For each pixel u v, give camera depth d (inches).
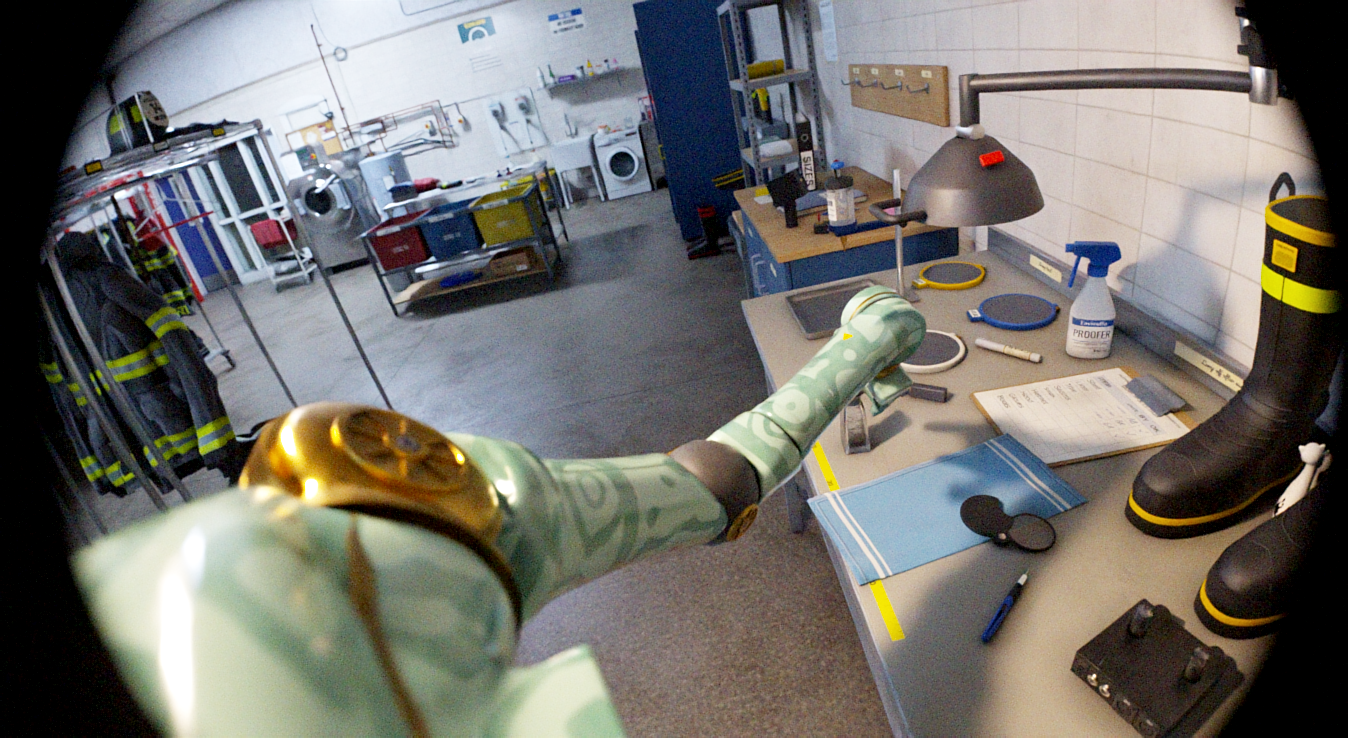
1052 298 50.62
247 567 3.80
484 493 9.61
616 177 300.95
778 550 76.49
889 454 37.19
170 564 3.50
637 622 70.73
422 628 6.00
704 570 76.02
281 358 191.12
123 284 56.14
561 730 5.72
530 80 298.09
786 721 56.08
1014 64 50.96
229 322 257.80
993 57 54.05
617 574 78.35
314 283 287.32
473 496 9.24
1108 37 38.21
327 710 3.09
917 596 27.60
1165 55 33.43
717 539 18.51
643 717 59.43
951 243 71.51
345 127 296.76
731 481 18.30
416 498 8.16
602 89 302.87
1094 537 27.94
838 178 50.63
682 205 204.80
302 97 290.04
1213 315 34.76
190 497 60.06
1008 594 26.07
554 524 10.87
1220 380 34.15
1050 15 43.91
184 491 59.42
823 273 72.29
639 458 16.13
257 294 299.46
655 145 297.12
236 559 3.80
